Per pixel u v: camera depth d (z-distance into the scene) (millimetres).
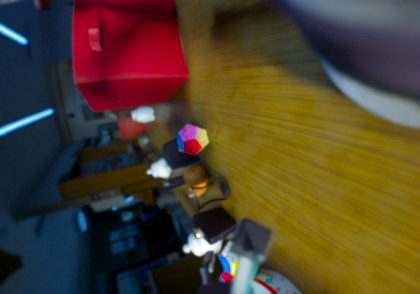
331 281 190
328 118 174
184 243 4581
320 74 171
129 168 2596
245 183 332
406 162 113
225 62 312
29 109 2893
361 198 153
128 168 2588
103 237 5083
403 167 115
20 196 2066
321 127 183
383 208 133
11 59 2189
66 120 4722
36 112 3226
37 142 3104
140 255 4553
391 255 124
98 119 5270
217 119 377
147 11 405
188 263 2180
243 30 254
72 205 2235
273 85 231
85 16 328
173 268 2101
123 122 1214
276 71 221
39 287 1714
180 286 1856
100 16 346
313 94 183
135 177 2687
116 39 367
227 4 270
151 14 411
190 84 463
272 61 223
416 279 98
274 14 199
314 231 211
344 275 173
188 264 2165
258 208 311
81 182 2248
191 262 2196
